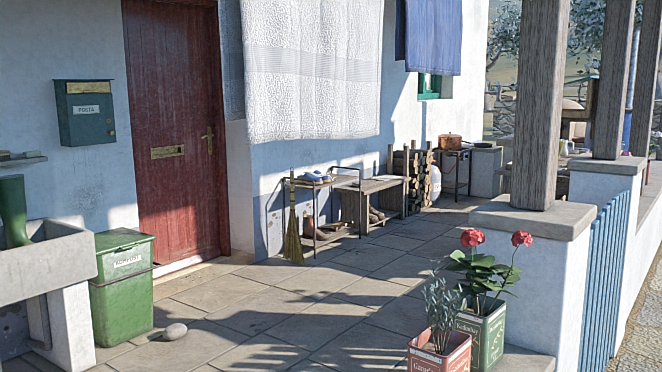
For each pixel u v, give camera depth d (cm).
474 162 662.6
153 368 276.5
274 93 72.6
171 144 398.8
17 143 278.6
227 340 305.6
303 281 393.5
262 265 427.8
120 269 294.4
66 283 256.2
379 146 571.8
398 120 598.7
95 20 304.5
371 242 485.7
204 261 434.0
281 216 455.0
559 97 169.2
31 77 280.4
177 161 404.9
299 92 77.4
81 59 300.6
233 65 70.2
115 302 295.1
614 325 273.7
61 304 263.9
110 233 314.5
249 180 423.0
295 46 74.9
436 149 686.7
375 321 328.2
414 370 135.9
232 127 424.8
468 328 154.7
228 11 68.8
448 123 707.2
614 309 269.5
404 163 562.6
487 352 153.9
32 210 288.5
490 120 1848.8
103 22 308.5
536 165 170.3
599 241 208.0
